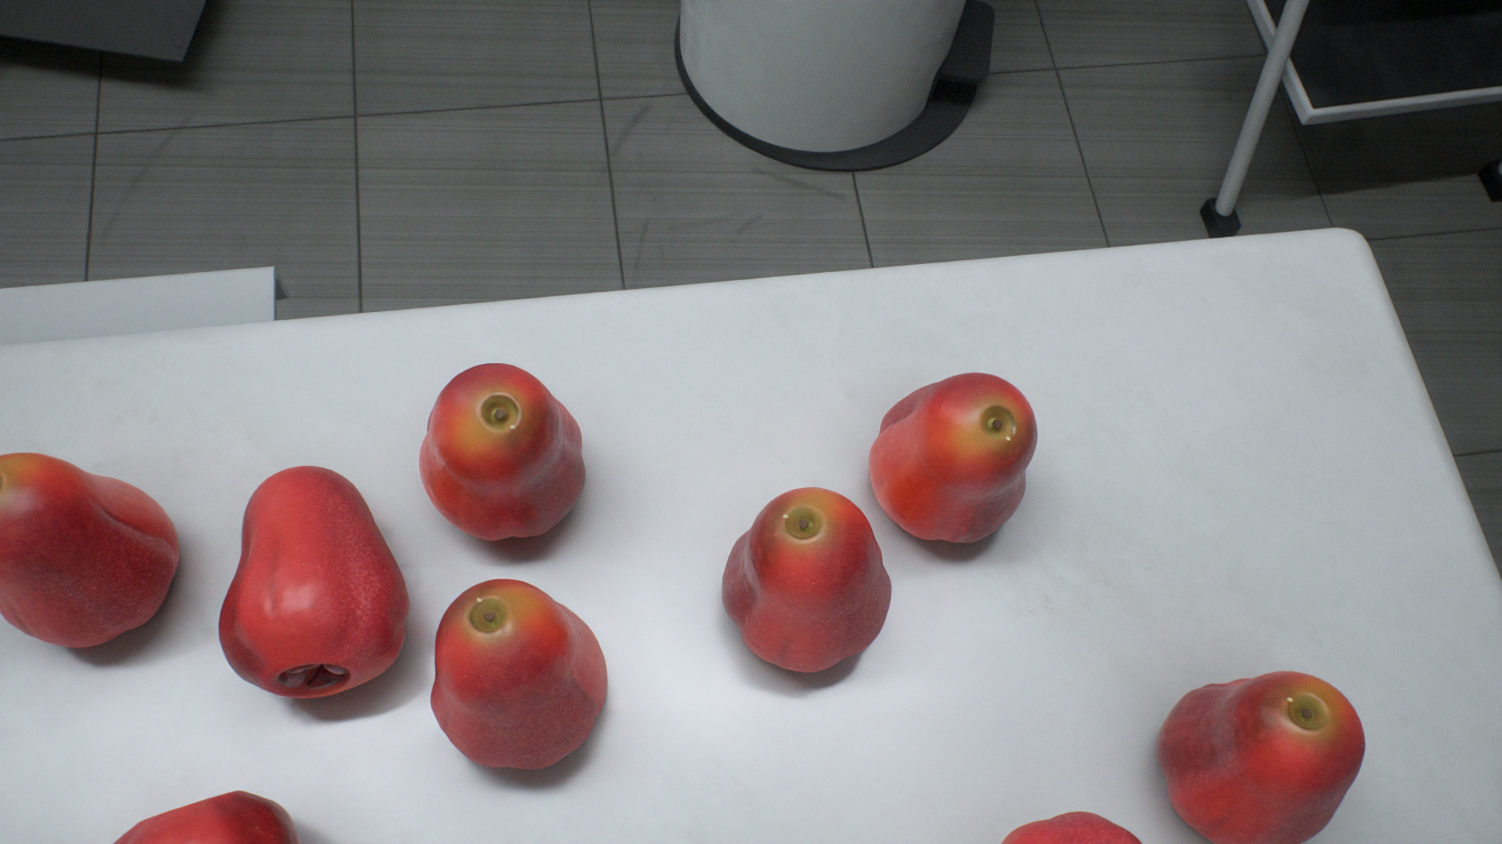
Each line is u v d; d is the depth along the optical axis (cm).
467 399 39.3
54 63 154.5
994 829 43.1
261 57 157.4
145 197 148.1
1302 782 37.5
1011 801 43.5
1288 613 47.2
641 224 152.3
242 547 41.5
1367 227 161.2
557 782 42.5
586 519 46.3
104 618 40.3
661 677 44.2
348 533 40.9
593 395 48.4
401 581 41.5
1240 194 161.7
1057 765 44.2
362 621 39.2
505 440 39.2
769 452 48.0
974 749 44.1
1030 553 47.3
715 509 46.9
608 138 156.9
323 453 46.5
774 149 156.5
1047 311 51.6
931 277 51.9
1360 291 53.3
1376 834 44.1
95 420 46.3
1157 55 169.9
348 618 39.0
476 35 161.6
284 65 157.2
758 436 48.3
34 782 41.1
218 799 37.3
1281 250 53.8
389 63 158.7
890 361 50.1
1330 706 37.7
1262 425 50.3
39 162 148.7
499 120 156.7
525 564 45.5
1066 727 44.7
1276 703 38.0
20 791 41.0
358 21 160.9
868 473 48.0
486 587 37.5
